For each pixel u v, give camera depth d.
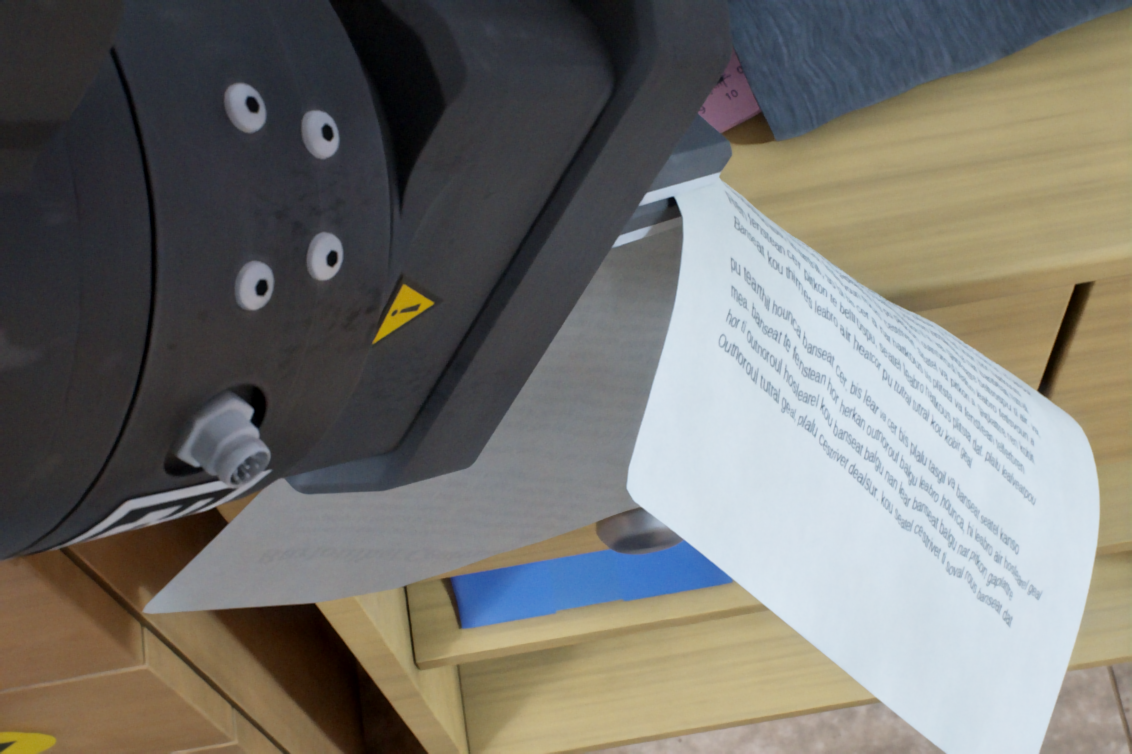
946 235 0.595
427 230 0.294
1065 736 1.292
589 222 0.324
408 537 0.534
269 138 0.244
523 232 0.316
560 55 0.294
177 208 0.231
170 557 0.874
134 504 0.252
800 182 0.605
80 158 0.220
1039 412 0.536
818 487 0.427
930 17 0.600
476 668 1.248
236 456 0.246
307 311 0.252
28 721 0.859
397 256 0.283
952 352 0.499
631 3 0.301
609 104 0.306
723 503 0.394
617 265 0.465
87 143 0.221
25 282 0.214
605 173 0.316
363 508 0.509
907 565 0.463
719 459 0.391
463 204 0.296
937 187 0.601
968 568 0.487
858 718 1.306
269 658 1.053
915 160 0.605
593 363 0.500
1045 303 0.635
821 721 1.308
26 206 0.213
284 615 1.117
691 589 1.037
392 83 0.279
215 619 0.941
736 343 0.395
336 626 0.911
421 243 0.295
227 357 0.243
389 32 0.278
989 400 0.506
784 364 0.413
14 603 0.714
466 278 0.313
